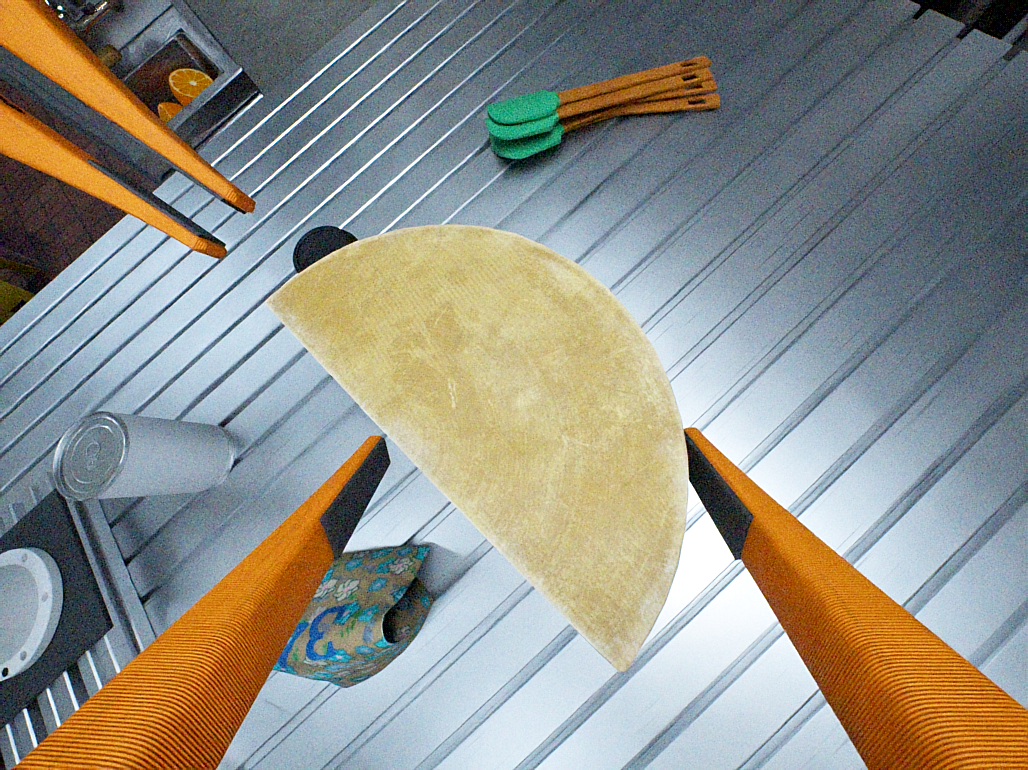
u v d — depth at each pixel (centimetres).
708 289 36.5
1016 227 33.0
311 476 39.1
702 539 31.5
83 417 32.3
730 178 38.9
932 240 34.0
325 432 40.4
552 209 41.7
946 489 29.4
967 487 29.1
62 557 36.7
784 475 31.6
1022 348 30.7
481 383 8.8
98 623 34.3
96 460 31.2
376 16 54.8
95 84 8.4
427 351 9.3
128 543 41.0
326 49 54.9
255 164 51.7
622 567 7.3
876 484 30.3
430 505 36.2
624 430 8.0
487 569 33.9
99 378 47.4
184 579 38.8
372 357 9.6
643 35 45.3
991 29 90.5
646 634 6.9
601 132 43.1
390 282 10.2
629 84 40.6
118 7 76.6
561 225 42.4
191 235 9.0
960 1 45.7
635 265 38.5
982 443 29.6
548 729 30.2
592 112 42.1
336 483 7.9
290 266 46.3
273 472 40.0
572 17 48.0
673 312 36.6
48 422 47.2
